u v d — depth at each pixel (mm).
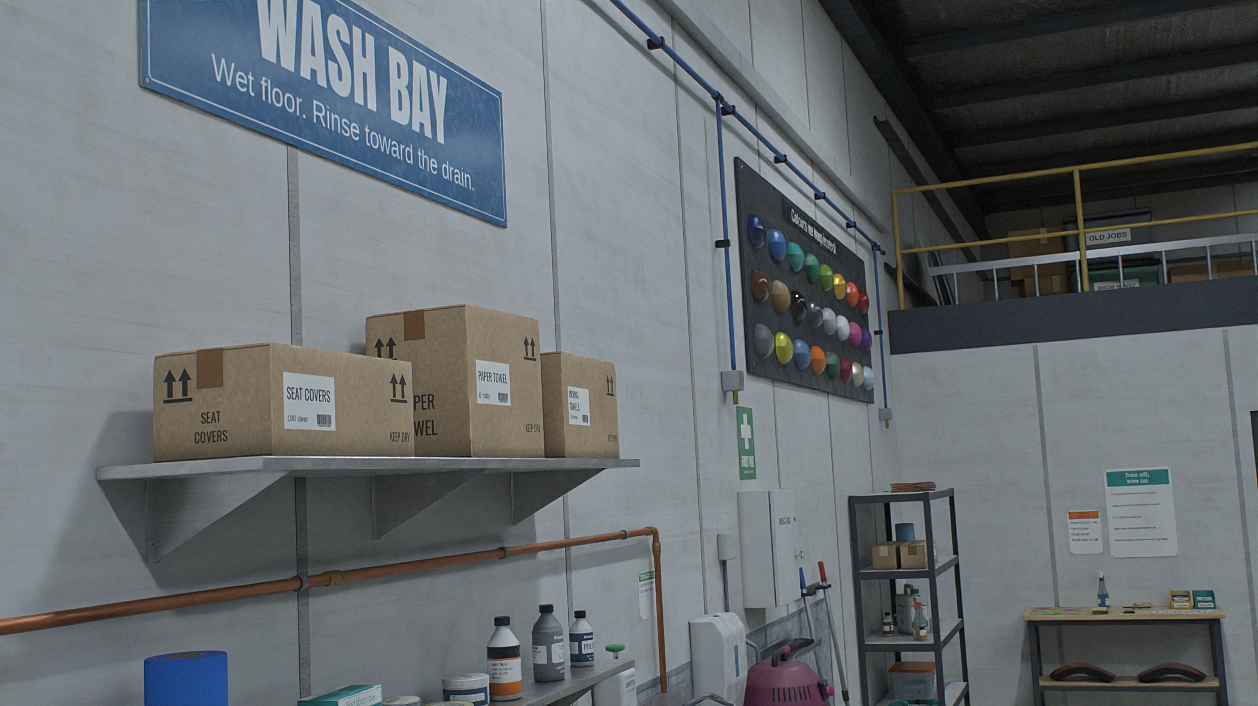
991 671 8564
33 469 1725
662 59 4544
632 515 3869
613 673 3047
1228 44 10531
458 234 2952
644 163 4258
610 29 4053
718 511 4721
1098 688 7886
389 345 2459
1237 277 8194
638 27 4202
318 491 2343
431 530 2719
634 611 3816
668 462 4229
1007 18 9545
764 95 5739
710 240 4927
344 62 2540
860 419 7653
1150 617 7775
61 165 1819
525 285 3278
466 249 2983
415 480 2485
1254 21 9844
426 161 2825
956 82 11098
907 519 8847
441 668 2709
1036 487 8551
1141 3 9366
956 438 8768
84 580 1793
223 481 1885
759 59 5963
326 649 2324
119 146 1932
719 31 5092
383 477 2512
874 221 8652
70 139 1839
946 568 7351
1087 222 8982
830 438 6759
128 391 1906
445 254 2884
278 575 2210
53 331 1779
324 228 2434
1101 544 8370
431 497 2469
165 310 1997
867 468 7736
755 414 5344
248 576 2133
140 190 1967
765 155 5913
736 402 4898
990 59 10453
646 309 4151
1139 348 8382
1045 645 8452
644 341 4106
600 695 3443
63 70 1838
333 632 2349
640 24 4178
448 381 2397
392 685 2523
